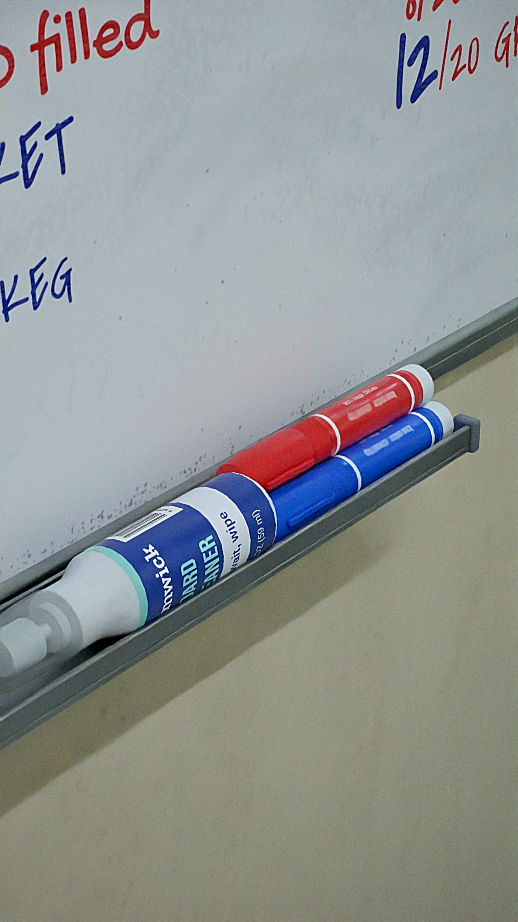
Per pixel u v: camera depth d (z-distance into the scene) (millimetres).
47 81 680
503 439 1046
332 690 973
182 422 796
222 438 821
